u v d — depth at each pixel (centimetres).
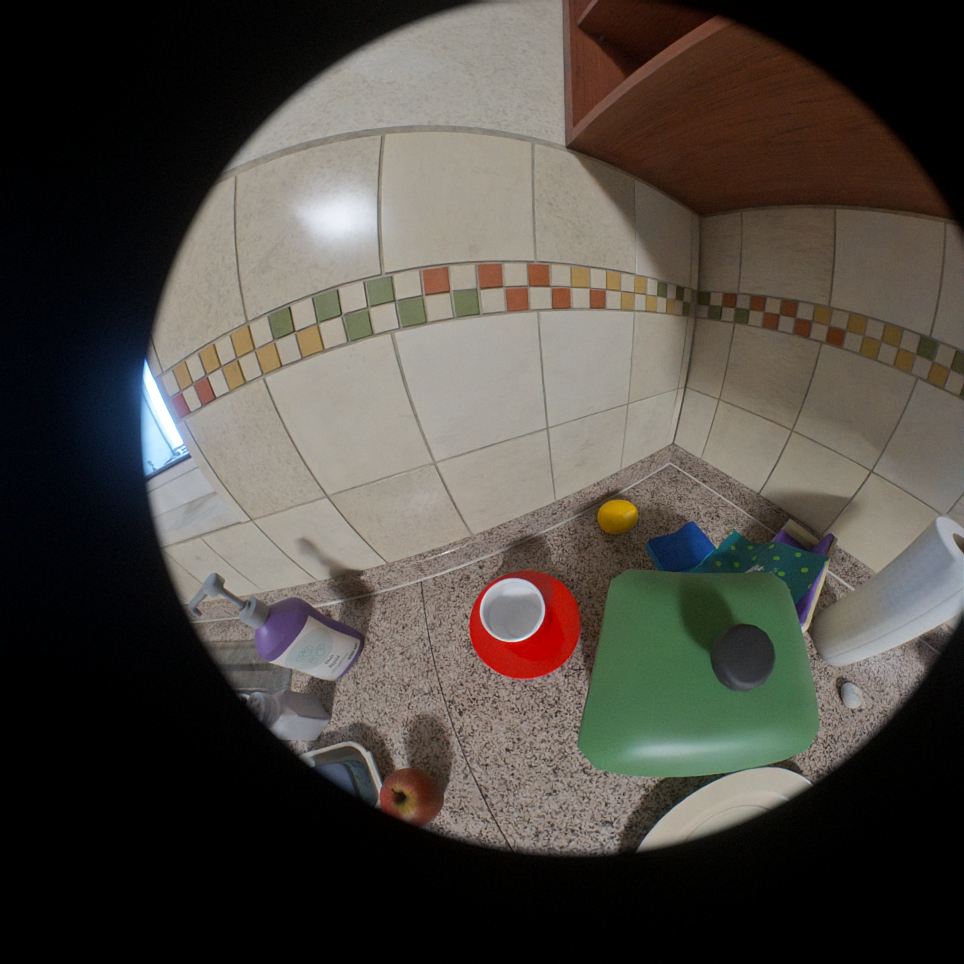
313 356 11.3
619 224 21.3
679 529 31.9
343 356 13.0
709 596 11.9
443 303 16.5
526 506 32.9
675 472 48.4
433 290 15.5
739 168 11.8
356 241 9.6
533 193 15.4
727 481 38.2
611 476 41.4
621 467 42.6
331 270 9.4
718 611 10.7
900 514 9.9
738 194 17.0
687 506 39.1
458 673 14.7
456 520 26.7
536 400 26.3
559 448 31.5
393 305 14.0
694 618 10.7
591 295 24.0
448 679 13.7
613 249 22.6
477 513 28.3
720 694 5.6
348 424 15.2
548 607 19.6
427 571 25.6
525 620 21.1
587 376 28.9
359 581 19.2
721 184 16.1
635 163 15.9
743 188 15.2
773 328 24.8
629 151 13.7
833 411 19.5
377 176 7.5
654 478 47.1
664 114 7.5
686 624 10.4
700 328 36.5
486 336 20.1
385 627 17.1
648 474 47.7
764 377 28.6
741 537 30.5
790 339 23.0
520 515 33.0
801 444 25.0
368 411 16.1
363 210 8.5
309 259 7.7
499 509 30.2
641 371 34.2
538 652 17.7
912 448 8.9
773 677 5.3
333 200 6.4
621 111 8.0
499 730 9.4
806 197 10.9
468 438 23.4
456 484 24.7
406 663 13.8
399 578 23.1
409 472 20.8
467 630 20.0
